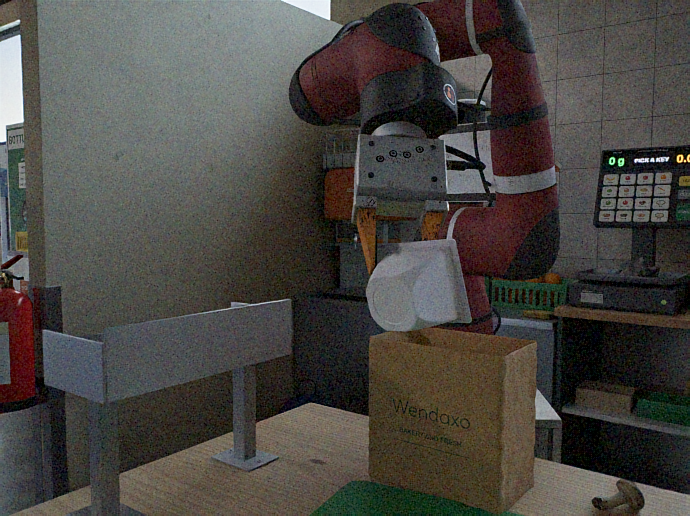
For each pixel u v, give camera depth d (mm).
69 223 2098
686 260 2481
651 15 2505
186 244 2498
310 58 786
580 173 2712
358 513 712
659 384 2555
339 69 708
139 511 726
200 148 2532
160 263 2402
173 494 770
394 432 794
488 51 1008
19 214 4266
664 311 2026
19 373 1975
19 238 3830
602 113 2642
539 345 2279
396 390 788
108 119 2195
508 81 1001
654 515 719
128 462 2329
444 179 593
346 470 843
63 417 2111
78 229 2125
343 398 2862
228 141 2651
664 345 2535
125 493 772
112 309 2244
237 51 2668
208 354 740
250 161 2761
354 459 881
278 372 2976
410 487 784
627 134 2586
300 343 3007
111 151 2211
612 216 2362
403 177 592
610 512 726
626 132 2588
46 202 2031
